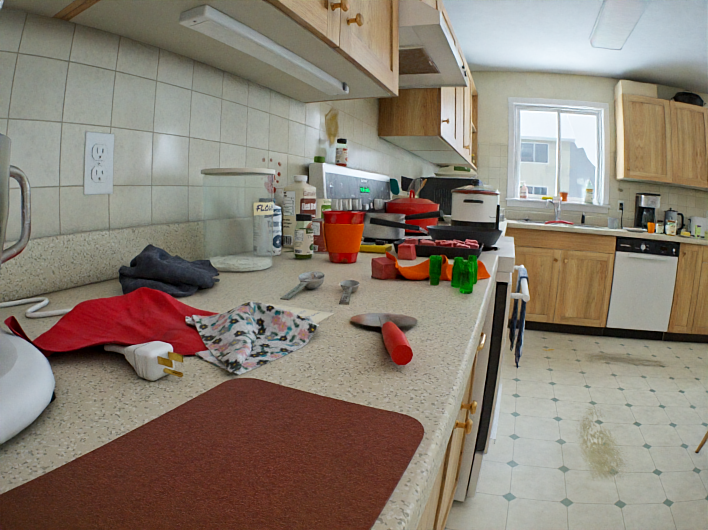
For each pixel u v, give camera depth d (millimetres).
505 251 1274
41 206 536
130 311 420
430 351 397
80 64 555
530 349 2879
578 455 1523
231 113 969
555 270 3136
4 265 467
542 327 3301
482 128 3755
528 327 3348
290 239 1164
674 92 2932
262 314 436
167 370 308
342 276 772
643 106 2866
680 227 2995
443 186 2671
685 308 2717
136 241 722
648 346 2783
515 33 2637
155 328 405
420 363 366
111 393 273
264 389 301
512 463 1530
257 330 413
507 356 2756
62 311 448
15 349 243
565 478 1379
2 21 381
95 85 596
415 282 732
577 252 3048
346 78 1012
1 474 150
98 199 645
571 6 2019
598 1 1853
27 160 498
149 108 726
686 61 2257
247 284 680
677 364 2359
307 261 940
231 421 251
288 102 1211
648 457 1396
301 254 964
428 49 1381
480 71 3671
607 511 1128
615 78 3168
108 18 536
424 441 240
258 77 995
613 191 3354
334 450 226
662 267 2767
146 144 735
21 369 217
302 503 178
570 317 3132
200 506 168
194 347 374
